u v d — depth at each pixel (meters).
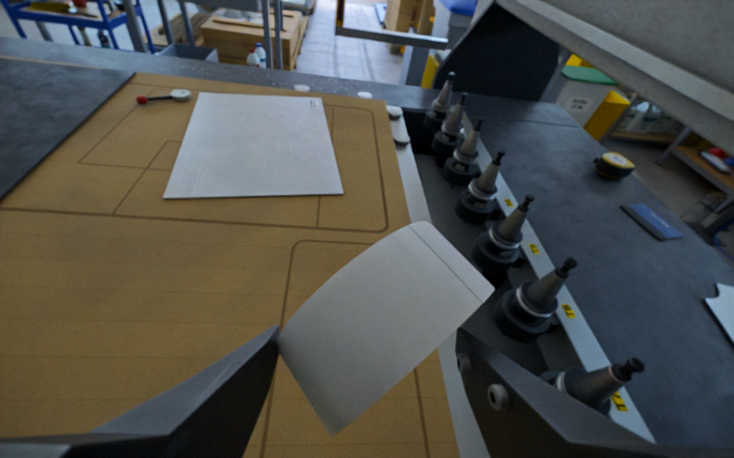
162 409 0.070
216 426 0.079
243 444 0.092
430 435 0.334
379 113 0.851
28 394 0.312
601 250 0.601
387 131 0.787
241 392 0.090
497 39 0.997
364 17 5.140
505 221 0.494
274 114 0.764
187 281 0.422
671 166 2.813
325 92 0.931
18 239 0.432
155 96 0.753
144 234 0.467
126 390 0.325
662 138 2.927
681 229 0.685
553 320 0.450
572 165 0.821
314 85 0.955
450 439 0.334
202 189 0.546
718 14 0.390
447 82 0.801
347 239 0.514
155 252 0.447
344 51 3.813
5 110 0.624
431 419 0.345
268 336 0.108
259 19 2.936
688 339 0.483
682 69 0.409
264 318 0.400
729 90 0.365
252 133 0.692
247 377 0.093
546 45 1.015
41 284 0.392
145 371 0.340
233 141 0.660
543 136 0.921
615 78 0.527
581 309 0.496
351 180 0.626
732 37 0.375
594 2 0.580
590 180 0.780
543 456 0.069
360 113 0.836
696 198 2.474
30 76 0.729
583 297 0.514
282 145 0.675
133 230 0.469
